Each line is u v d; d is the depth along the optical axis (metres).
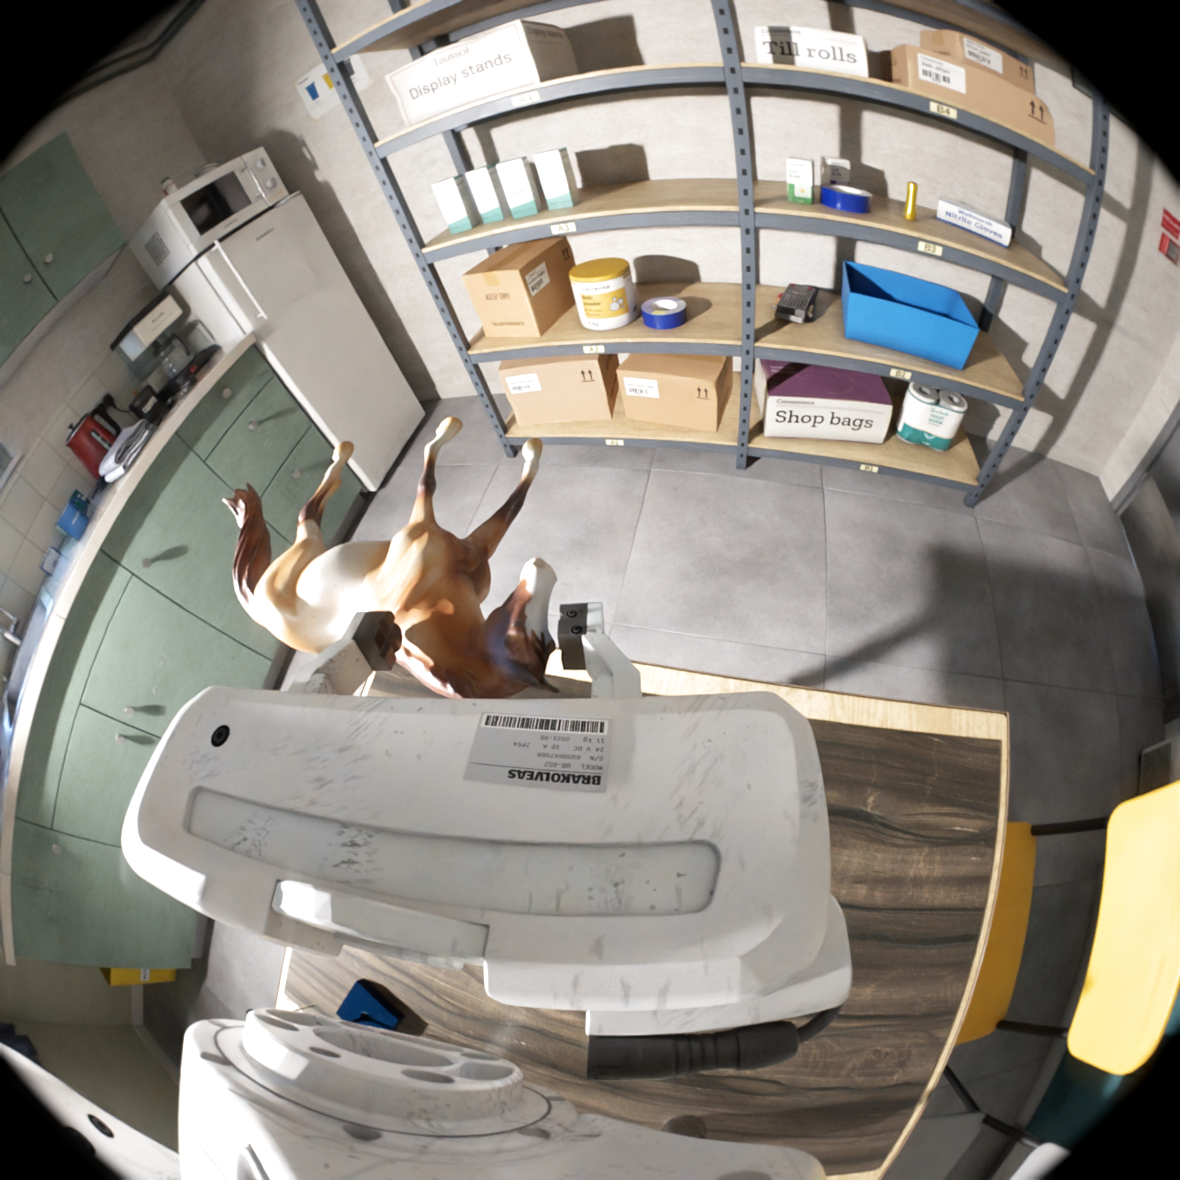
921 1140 0.189
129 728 0.825
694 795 0.089
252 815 0.090
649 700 0.110
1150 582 0.750
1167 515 0.624
